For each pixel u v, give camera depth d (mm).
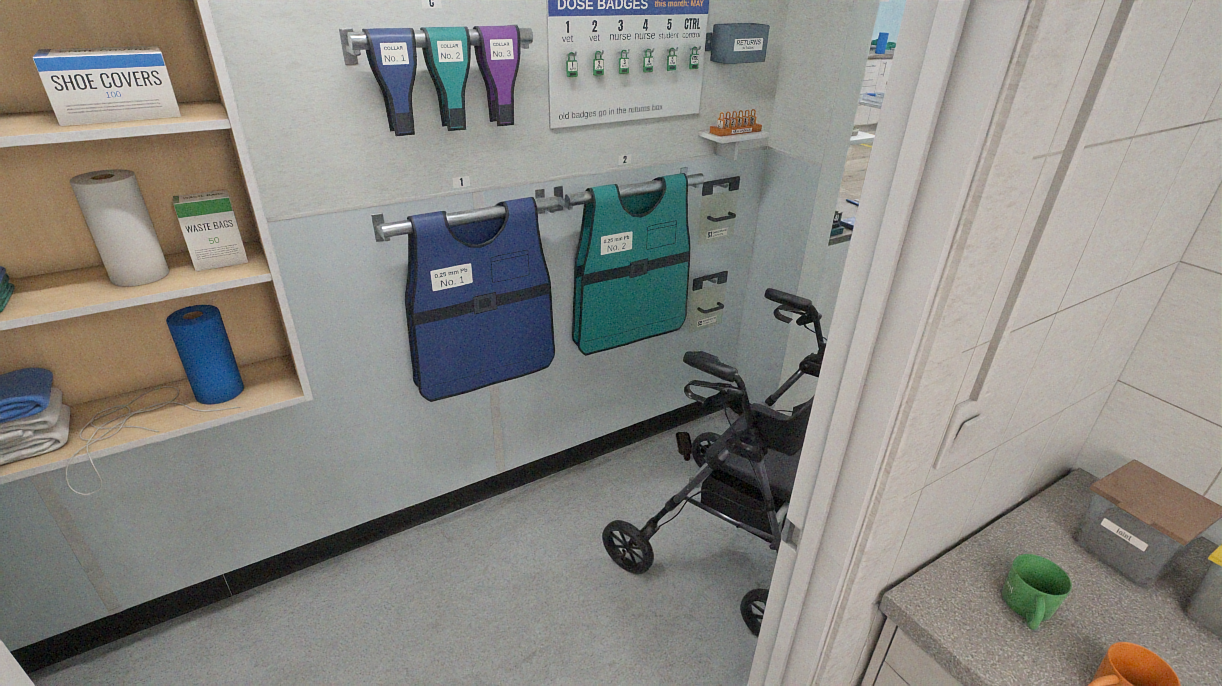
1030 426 1099
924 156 678
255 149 1545
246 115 1505
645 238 2159
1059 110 683
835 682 1132
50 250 1422
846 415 859
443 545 2273
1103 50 673
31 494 1631
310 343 1833
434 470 2280
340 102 1595
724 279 2562
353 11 1522
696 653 1942
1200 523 1027
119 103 1237
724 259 2565
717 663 1916
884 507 894
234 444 1851
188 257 1531
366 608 2046
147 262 1390
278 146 1568
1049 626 1011
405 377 2047
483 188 1893
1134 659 920
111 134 1207
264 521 2016
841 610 1012
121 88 1228
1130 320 1122
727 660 1925
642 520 2398
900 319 761
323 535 2158
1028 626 987
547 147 1943
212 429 1798
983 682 931
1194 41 773
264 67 1480
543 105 1876
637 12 1884
